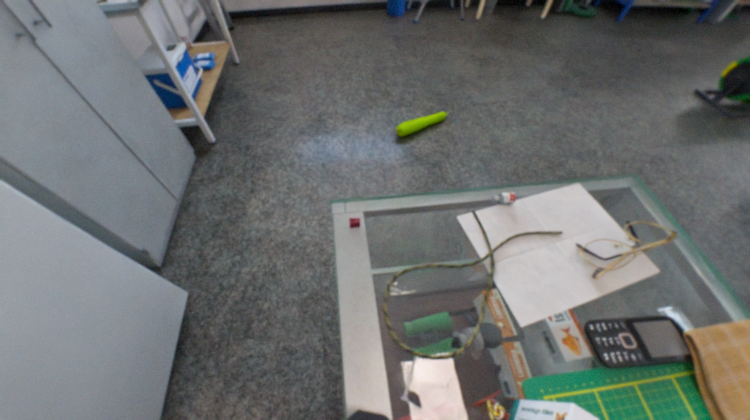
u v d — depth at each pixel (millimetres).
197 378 1059
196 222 1484
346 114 2006
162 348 990
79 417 647
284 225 1465
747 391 258
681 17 3130
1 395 495
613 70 2357
